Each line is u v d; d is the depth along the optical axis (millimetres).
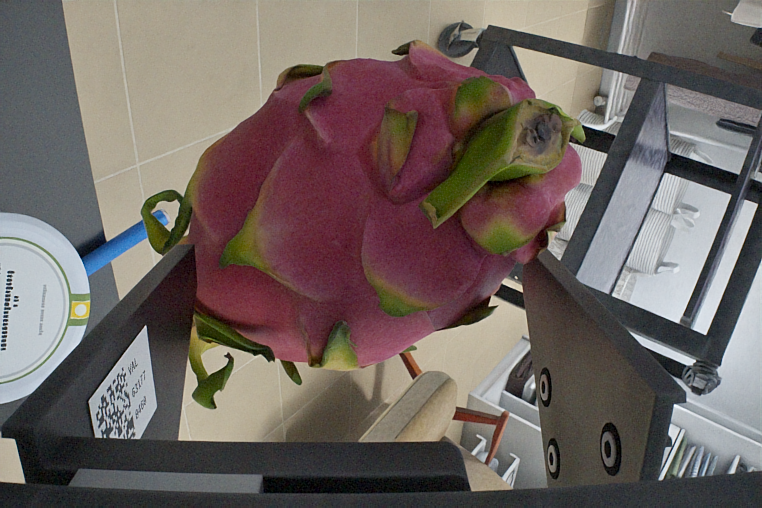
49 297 268
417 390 1937
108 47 1055
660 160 1919
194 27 1186
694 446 3245
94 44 1031
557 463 120
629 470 87
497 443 2217
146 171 1223
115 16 1043
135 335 106
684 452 3343
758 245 1328
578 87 3031
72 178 333
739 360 3407
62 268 271
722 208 3140
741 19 2237
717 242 1330
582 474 107
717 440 3178
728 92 1450
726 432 3124
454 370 3030
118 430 96
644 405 83
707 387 1544
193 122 1274
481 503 62
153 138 1208
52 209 329
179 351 133
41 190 320
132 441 78
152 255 1314
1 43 274
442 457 76
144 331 110
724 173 1916
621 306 1418
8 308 254
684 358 3633
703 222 3238
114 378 95
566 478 115
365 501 63
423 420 1862
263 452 77
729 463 3183
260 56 1353
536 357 138
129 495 62
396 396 2592
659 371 86
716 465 3240
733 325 1304
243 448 77
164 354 122
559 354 122
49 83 302
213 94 1288
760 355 3312
